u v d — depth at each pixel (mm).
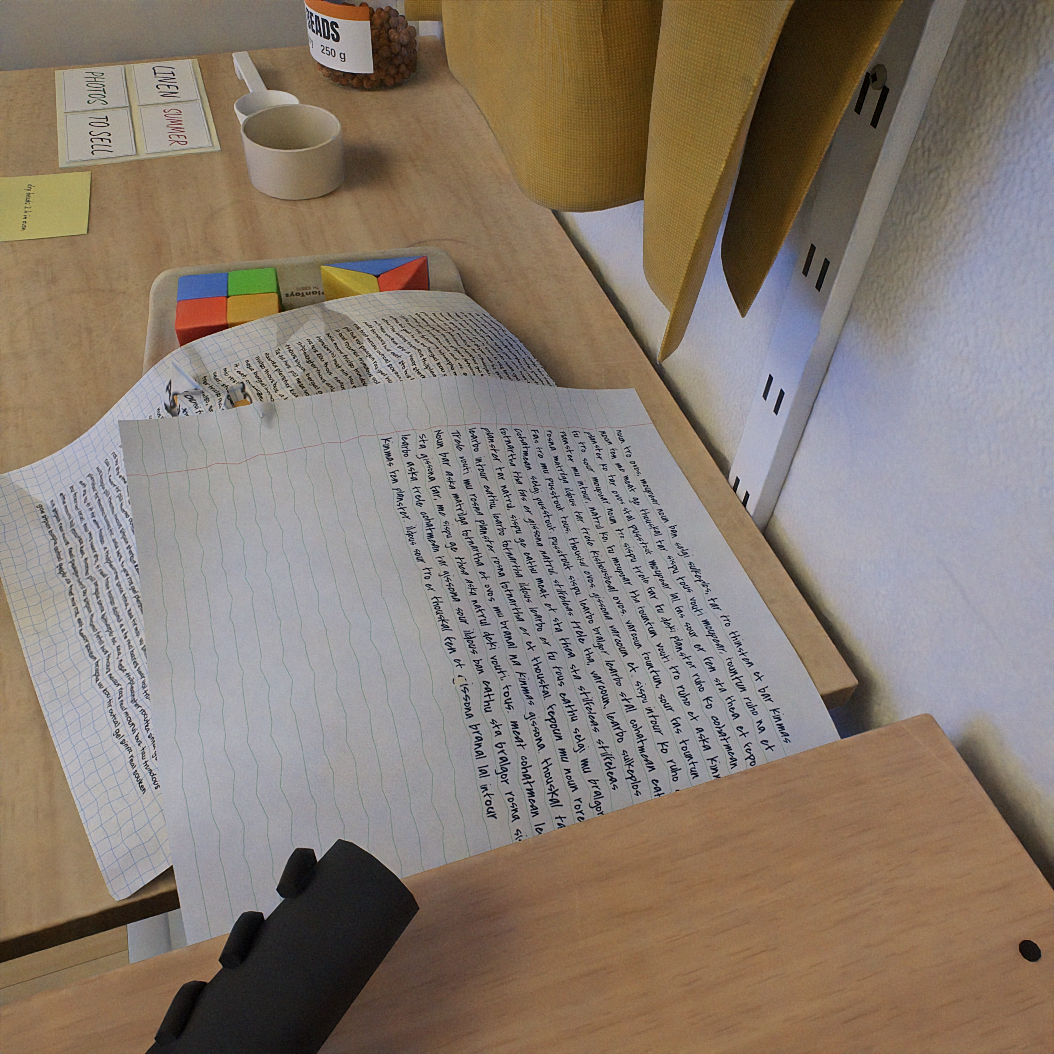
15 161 618
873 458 366
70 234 565
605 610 397
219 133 656
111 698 353
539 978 268
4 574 397
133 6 735
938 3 273
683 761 361
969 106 284
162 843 319
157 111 667
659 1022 262
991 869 296
